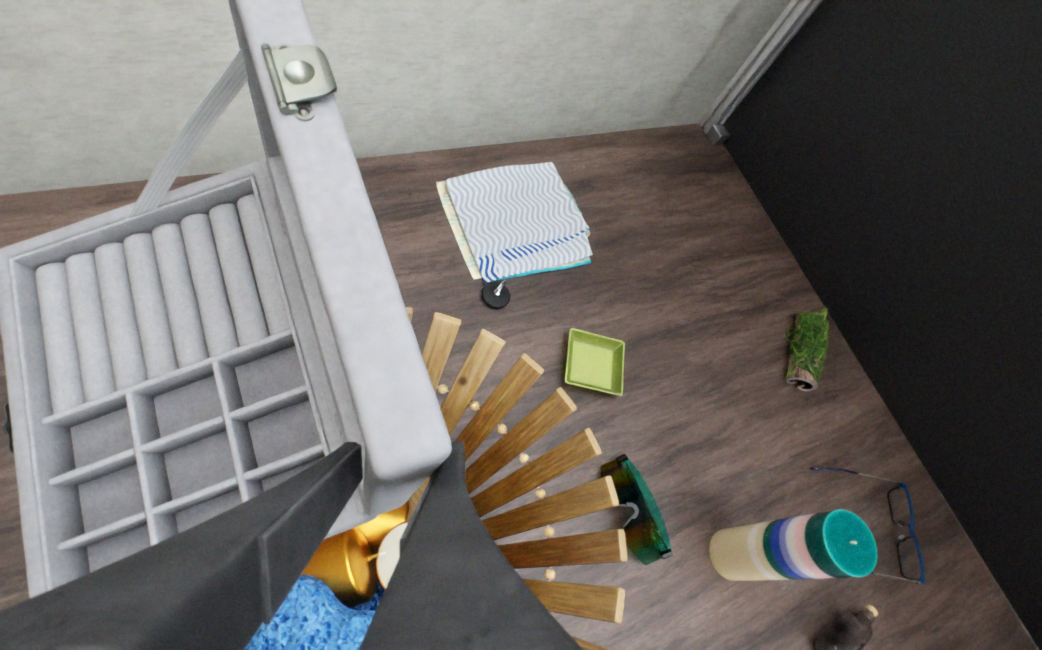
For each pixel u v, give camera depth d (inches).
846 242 35.95
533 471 19.92
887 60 31.38
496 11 31.85
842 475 32.67
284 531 4.09
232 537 3.70
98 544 10.49
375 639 2.63
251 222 11.65
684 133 42.56
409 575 3.20
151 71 27.66
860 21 32.22
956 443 32.58
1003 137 27.43
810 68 35.55
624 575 26.68
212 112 9.79
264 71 5.41
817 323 35.47
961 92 28.58
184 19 25.98
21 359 10.63
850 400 35.36
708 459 30.70
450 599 2.94
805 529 22.68
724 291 36.52
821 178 36.53
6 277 11.13
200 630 3.10
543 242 33.10
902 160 31.83
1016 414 29.53
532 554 19.91
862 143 33.65
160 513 10.13
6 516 21.30
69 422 10.90
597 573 26.38
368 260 4.92
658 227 37.44
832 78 34.42
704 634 26.49
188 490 10.71
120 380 10.77
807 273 39.04
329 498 5.01
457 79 35.41
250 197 11.85
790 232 39.55
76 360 11.14
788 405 33.85
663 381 32.14
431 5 30.00
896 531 31.98
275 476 10.72
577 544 17.77
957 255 30.38
